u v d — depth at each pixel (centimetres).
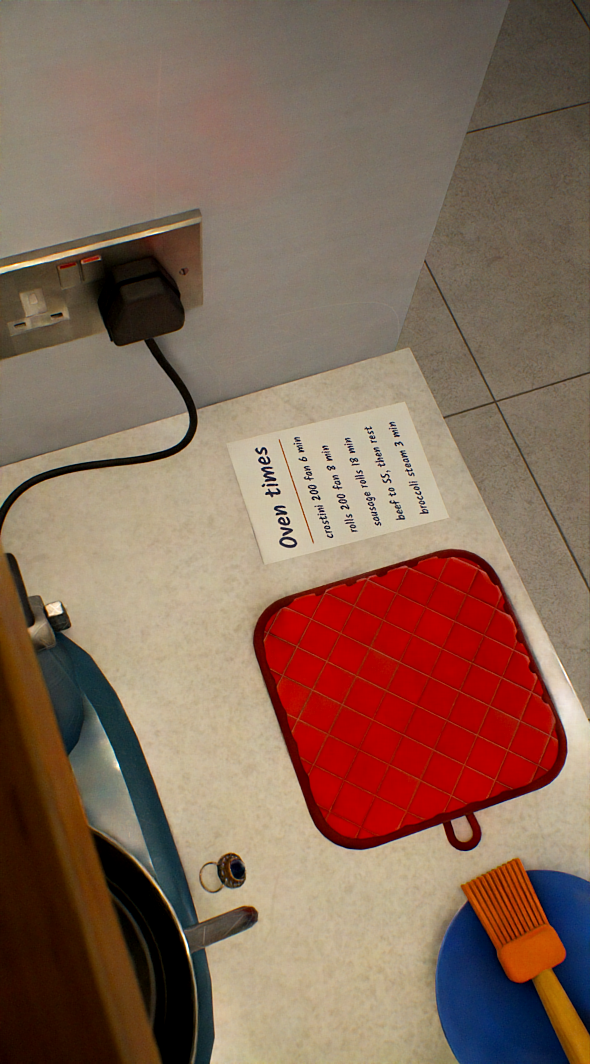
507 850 67.9
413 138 57.3
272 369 76.7
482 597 72.9
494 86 211.7
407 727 69.2
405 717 69.4
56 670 63.7
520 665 71.4
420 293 192.0
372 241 65.5
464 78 54.2
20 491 73.7
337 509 75.7
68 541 73.2
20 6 40.5
